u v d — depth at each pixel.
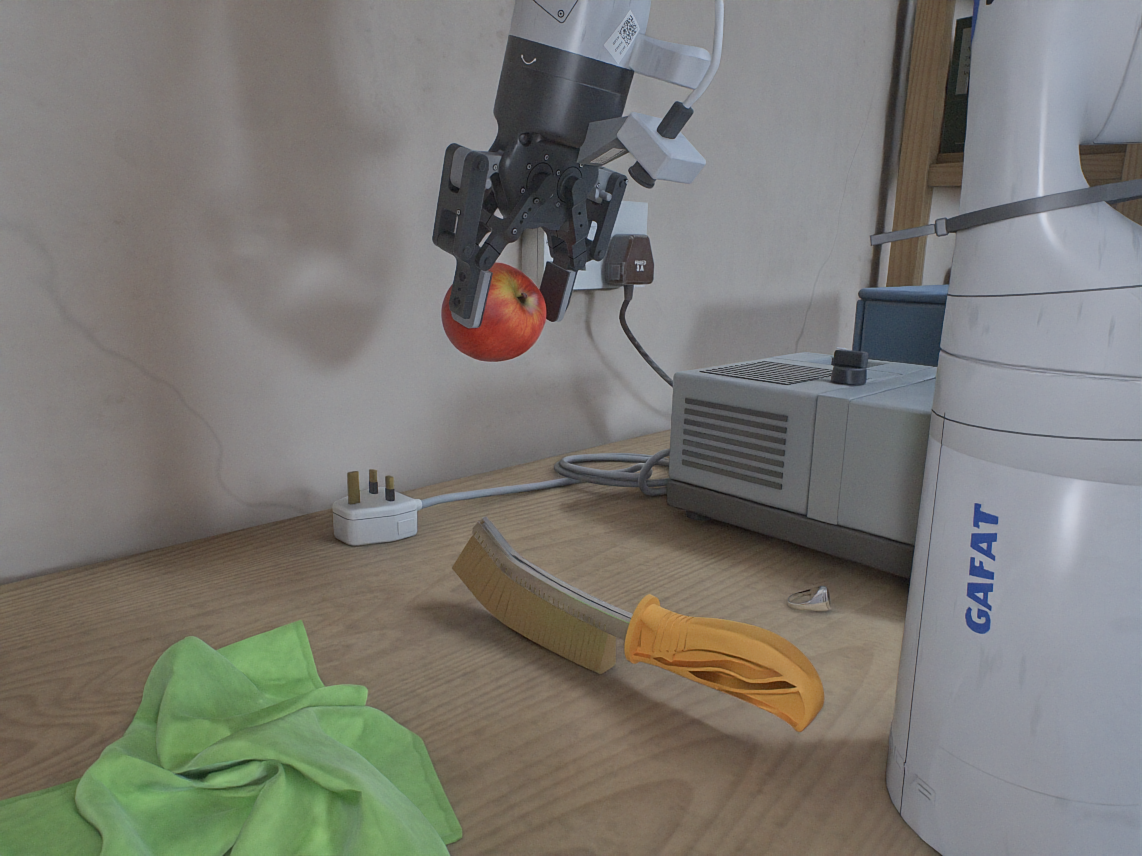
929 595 0.269
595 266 0.764
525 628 0.410
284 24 0.547
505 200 0.459
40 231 0.468
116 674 0.372
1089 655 0.231
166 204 0.513
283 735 0.268
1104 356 0.215
